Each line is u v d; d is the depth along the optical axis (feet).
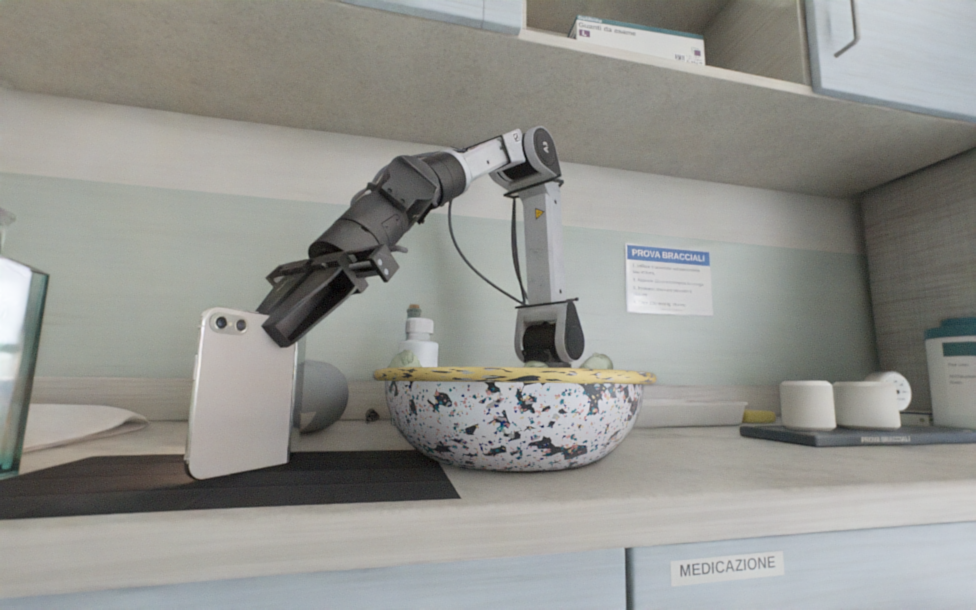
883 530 1.146
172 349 2.553
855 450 1.628
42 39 2.157
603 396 1.117
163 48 2.199
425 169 1.641
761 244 3.625
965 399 2.342
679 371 3.292
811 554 1.088
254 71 2.353
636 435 2.061
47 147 2.547
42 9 1.982
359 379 2.768
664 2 3.128
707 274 3.443
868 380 2.164
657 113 2.686
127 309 2.528
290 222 2.800
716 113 2.677
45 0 1.935
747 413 2.745
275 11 1.969
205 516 0.757
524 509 0.864
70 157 2.567
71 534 0.696
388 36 2.106
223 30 2.080
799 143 2.997
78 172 2.566
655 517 0.921
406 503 0.860
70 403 2.352
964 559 1.193
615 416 1.153
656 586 0.986
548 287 2.260
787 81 2.616
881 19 2.622
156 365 2.523
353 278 1.305
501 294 3.056
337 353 2.759
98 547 0.699
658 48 2.653
